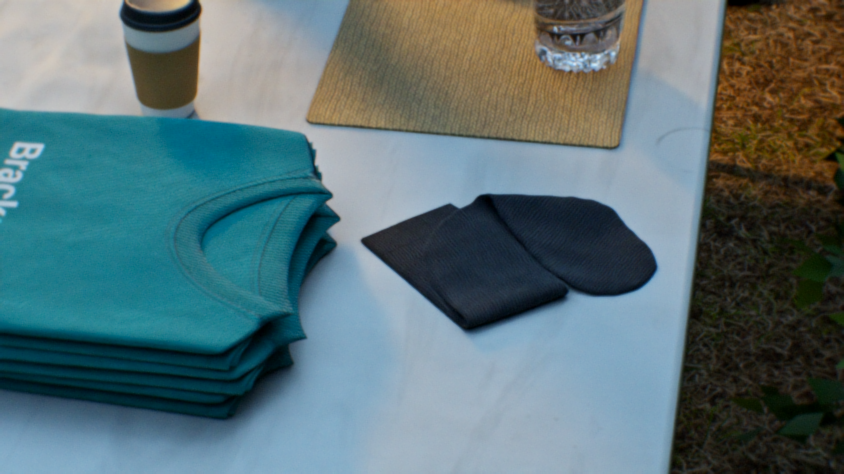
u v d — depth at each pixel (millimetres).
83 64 1995
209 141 1788
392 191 1838
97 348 1594
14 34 2038
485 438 1596
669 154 1880
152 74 1881
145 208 1715
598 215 1796
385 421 1611
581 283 1732
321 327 1697
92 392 1623
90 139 1788
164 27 1853
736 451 2726
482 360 1665
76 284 1641
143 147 1782
